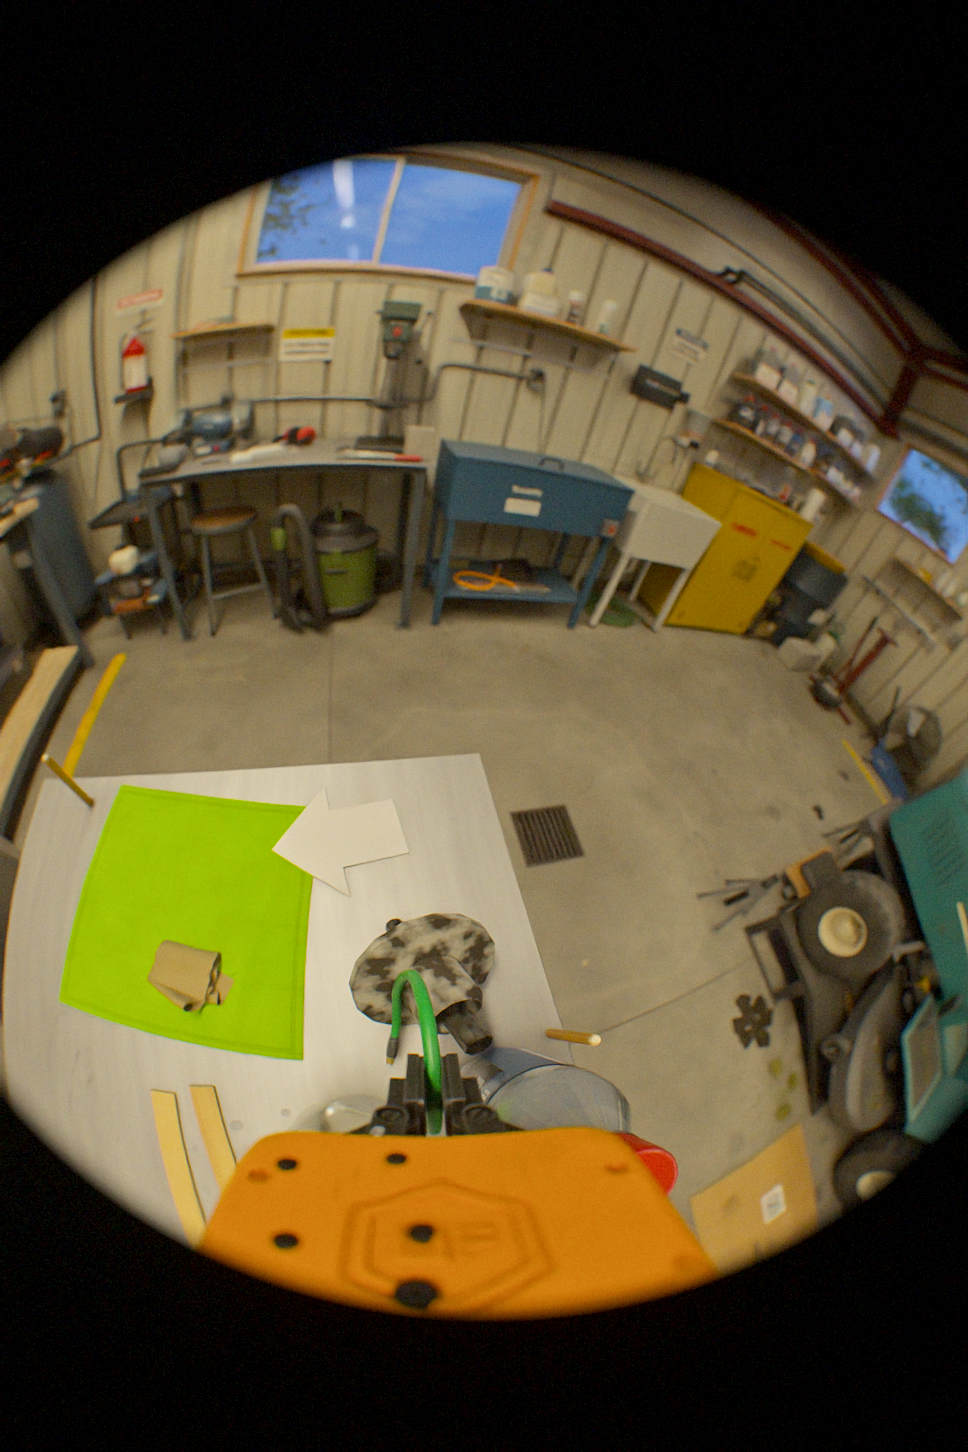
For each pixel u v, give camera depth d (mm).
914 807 798
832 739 2168
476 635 1995
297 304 893
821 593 2390
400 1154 57
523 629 2117
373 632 1858
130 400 877
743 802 1608
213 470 1029
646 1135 683
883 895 757
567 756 1581
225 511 1410
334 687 1577
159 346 792
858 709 2523
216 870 329
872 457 1698
